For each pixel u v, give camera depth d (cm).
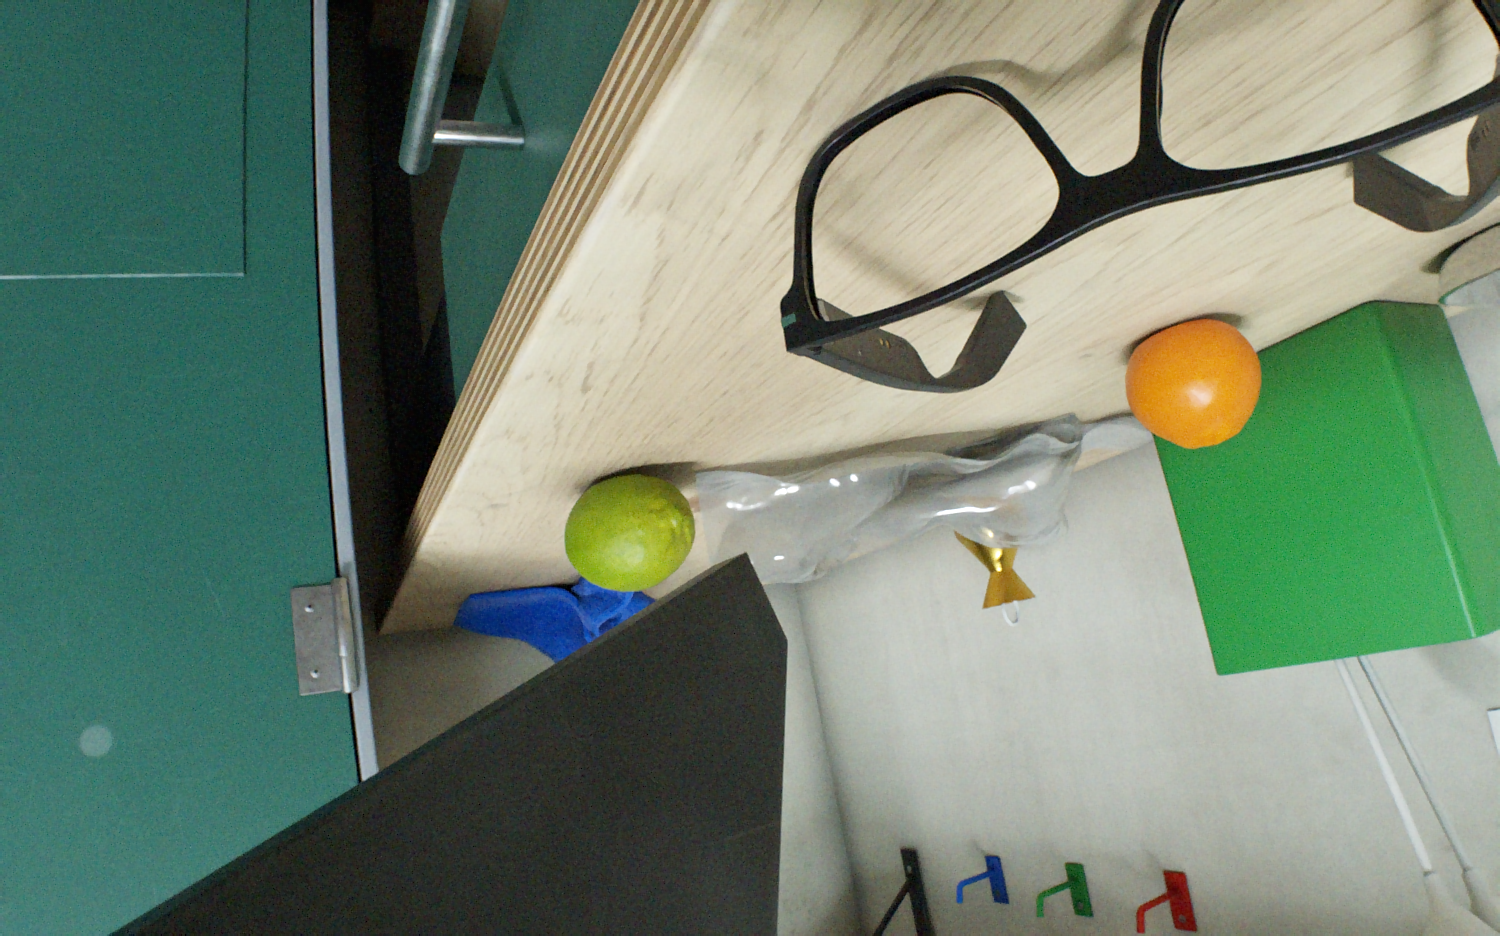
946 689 90.2
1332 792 54.5
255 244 51.5
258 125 53.6
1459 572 37.1
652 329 28.6
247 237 51.4
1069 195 16.0
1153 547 67.1
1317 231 30.5
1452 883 47.6
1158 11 15.6
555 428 36.5
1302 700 56.5
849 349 21.8
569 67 28.6
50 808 39.2
